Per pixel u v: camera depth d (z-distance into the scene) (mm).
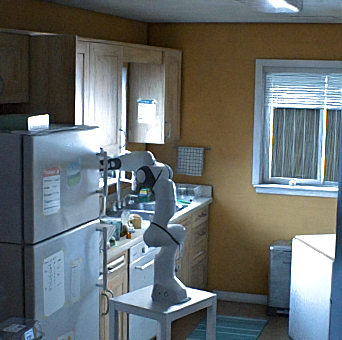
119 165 4169
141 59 5835
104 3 5012
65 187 3670
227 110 6612
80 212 3849
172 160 6820
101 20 5791
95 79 4982
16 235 3414
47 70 4096
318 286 5281
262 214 6616
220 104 6625
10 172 3387
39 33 4200
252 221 6652
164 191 4006
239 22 6491
